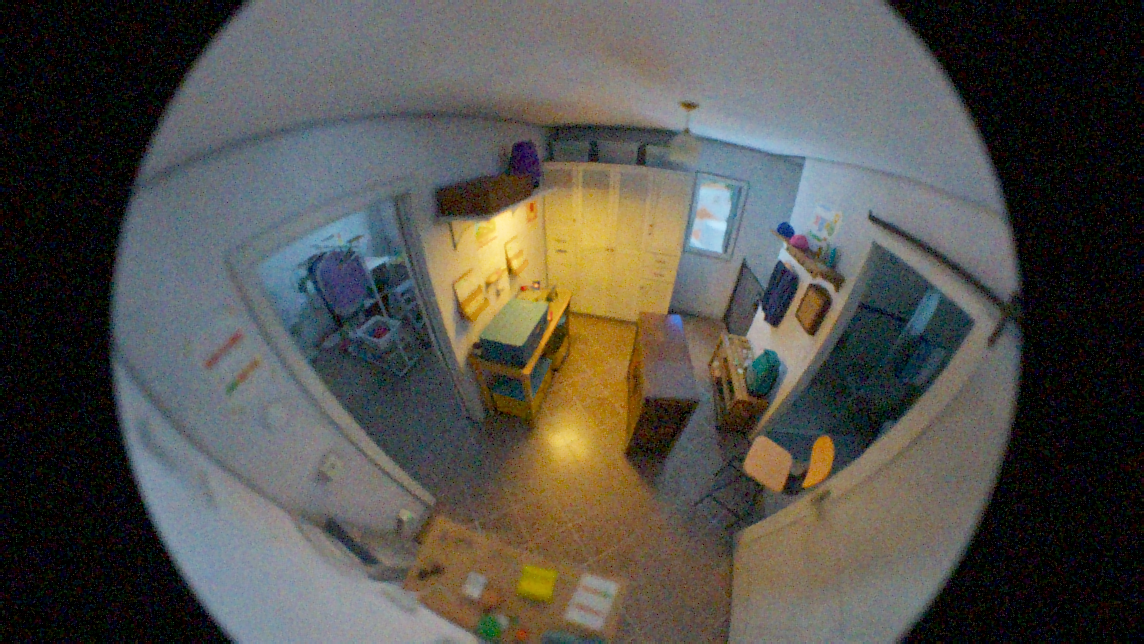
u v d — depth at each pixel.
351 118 0.676
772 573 0.850
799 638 0.402
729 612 0.976
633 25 0.309
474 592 0.719
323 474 0.819
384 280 4.330
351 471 0.986
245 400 0.495
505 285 2.428
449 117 1.205
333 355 3.028
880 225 0.745
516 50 0.447
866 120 0.317
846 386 2.396
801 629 0.431
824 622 0.352
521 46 0.425
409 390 2.635
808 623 0.423
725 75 0.473
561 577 0.810
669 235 2.699
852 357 2.160
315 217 0.690
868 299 1.744
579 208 2.817
